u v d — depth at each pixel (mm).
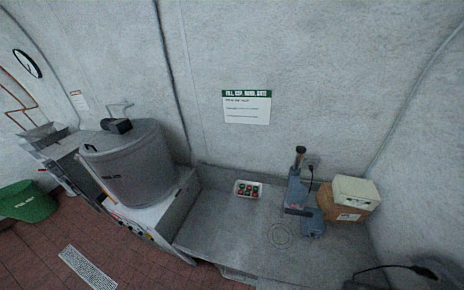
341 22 486
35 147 1461
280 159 982
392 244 530
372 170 778
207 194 1313
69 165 1094
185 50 740
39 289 1083
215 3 576
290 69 655
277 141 908
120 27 750
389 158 649
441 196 386
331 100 674
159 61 821
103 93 1135
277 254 685
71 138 1356
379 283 507
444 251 365
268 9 539
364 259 600
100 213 1846
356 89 608
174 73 842
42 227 1602
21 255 1325
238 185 1123
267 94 755
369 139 715
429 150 440
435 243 384
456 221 350
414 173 491
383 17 430
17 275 1184
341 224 782
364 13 443
